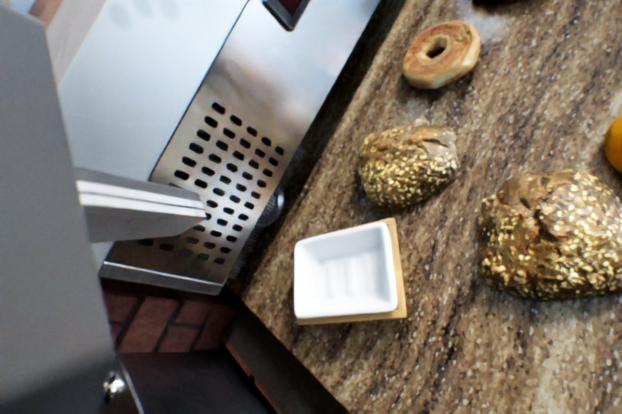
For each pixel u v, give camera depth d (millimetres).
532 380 254
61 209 69
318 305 352
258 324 484
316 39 351
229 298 545
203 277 366
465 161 343
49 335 58
